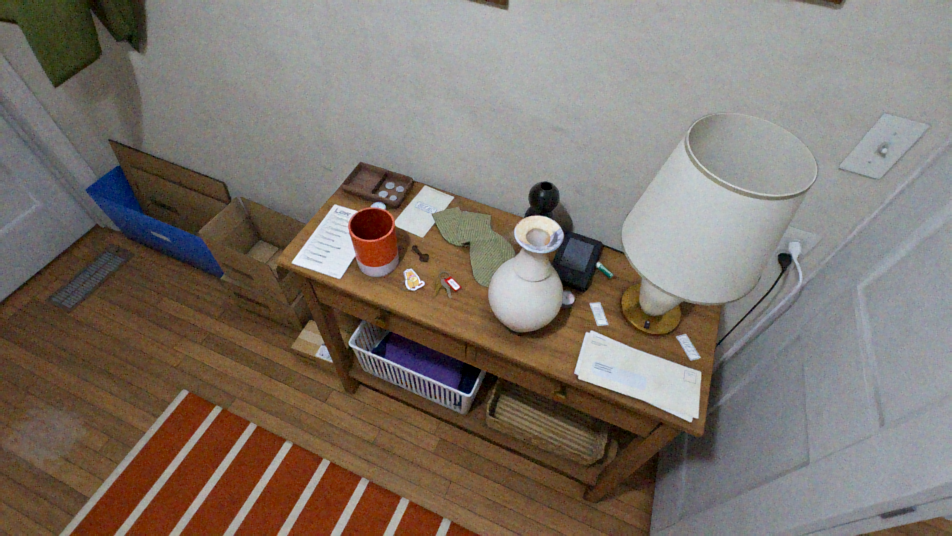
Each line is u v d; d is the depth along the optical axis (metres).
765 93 0.822
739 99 0.846
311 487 1.576
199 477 1.578
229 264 1.710
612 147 1.020
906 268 0.777
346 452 1.650
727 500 1.102
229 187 1.810
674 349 1.039
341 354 1.536
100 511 1.506
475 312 1.071
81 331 1.873
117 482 1.558
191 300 1.978
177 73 1.427
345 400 1.759
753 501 0.992
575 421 1.573
